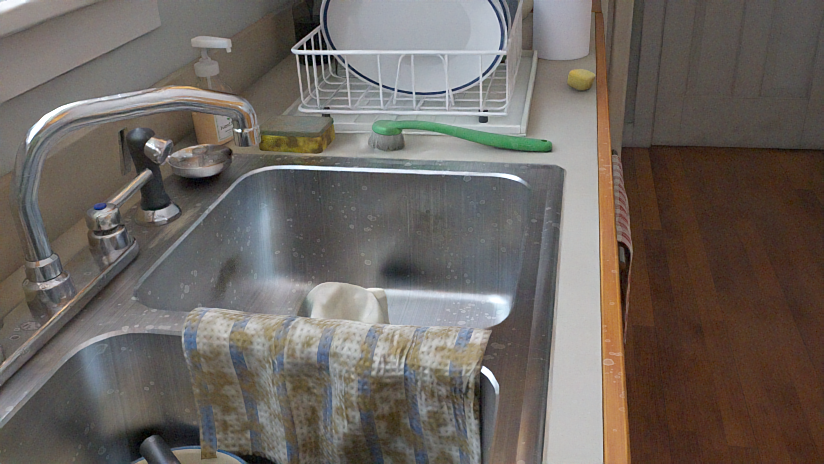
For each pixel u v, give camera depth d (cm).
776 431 182.8
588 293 72.3
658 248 262.3
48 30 85.0
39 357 66.9
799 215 278.7
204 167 96.8
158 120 107.2
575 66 138.4
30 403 62.6
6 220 79.3
